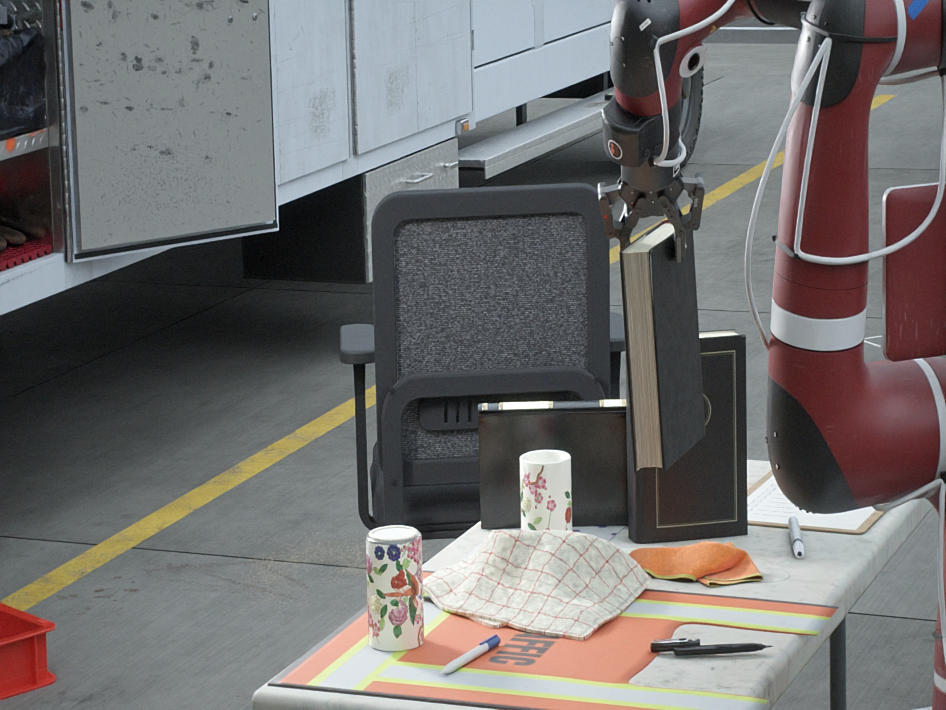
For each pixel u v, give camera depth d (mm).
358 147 8770
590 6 11452
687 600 3636
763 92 15279
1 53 6833
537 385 5378
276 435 8159
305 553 6969
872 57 2958
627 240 3510
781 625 3525
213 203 7300
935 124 13844
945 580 3129
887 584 6559
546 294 5365
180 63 7195
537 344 5391
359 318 9755
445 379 5363
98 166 7082
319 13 8463
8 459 7998
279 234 9006
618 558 3657
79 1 7000
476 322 5372
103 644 6325
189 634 6372
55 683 6076
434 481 5441
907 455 3093
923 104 14565
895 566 6695
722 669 3376
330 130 8567
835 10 2958
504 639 3505
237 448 8026
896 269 3058
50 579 6831
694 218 3495
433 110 9340
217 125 7282
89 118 7052
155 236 7205
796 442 3072
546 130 10632
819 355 3037
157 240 7247
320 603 6564
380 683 3360
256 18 7316
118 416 8460
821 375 3043
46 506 7489
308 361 9111
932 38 3003
